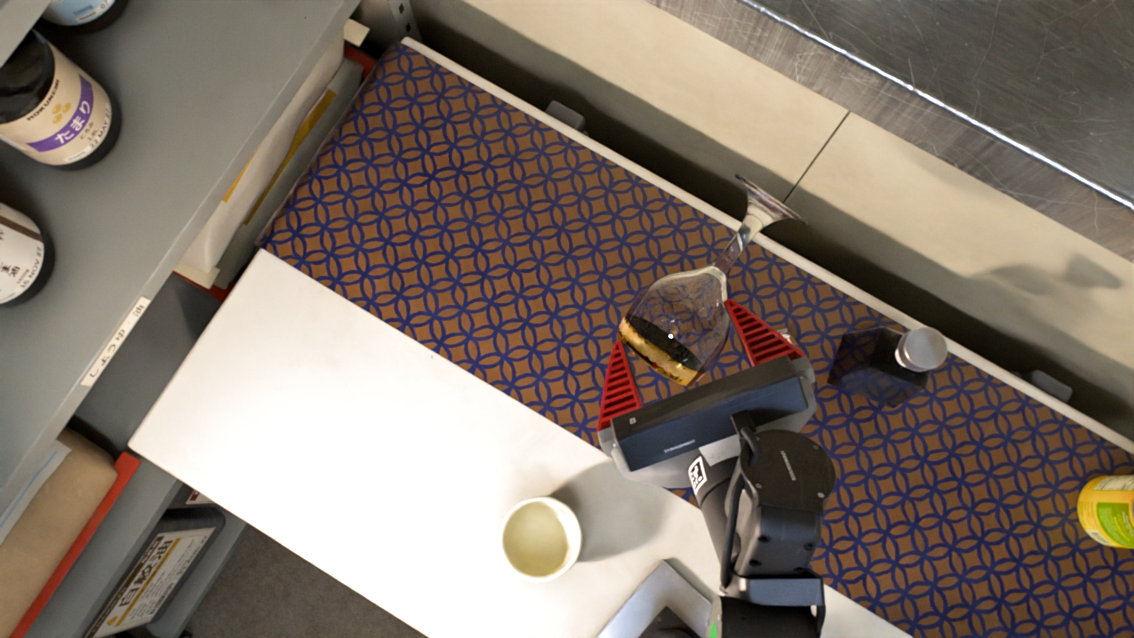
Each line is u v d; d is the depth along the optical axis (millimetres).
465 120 1094
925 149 294
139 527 1328
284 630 1807
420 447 1022
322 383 1036
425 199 1075
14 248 912
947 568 996
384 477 1016
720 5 283
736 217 1337
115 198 1004
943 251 1072
